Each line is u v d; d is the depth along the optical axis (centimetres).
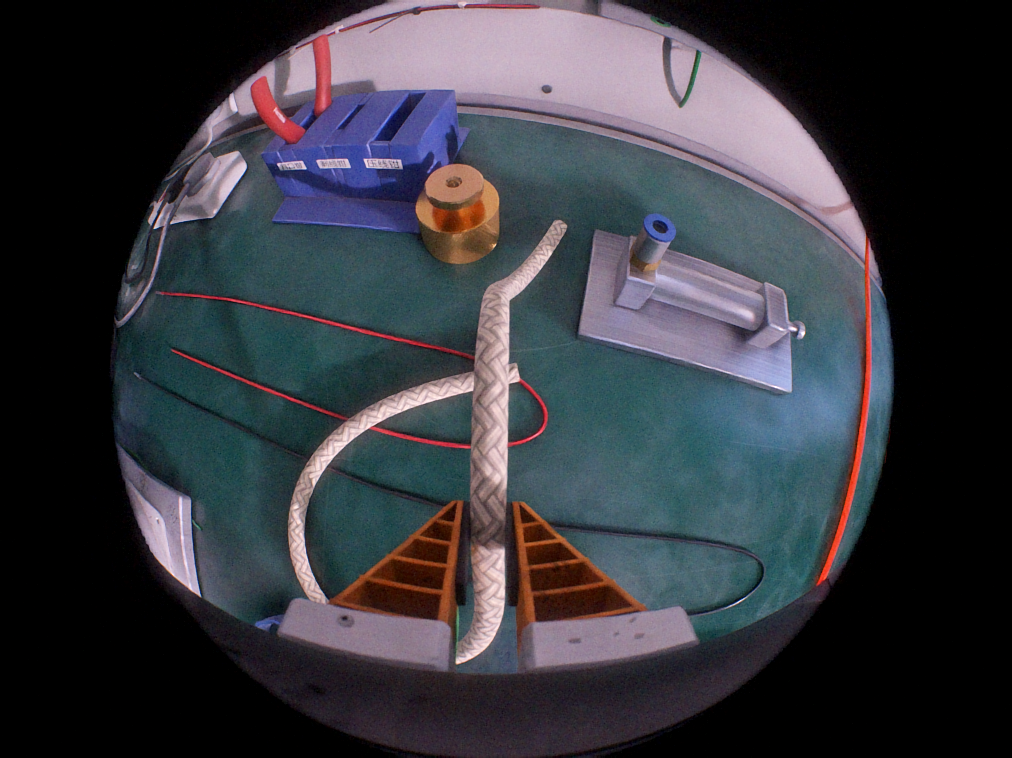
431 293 21.2
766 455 18.5
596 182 23.7
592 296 20.3
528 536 9.3
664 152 25.1
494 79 23.8
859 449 17.5
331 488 18.2
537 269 19.6
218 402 19.5
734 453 18.6
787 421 19.0
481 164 24.2
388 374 19.9
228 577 16.3
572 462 18.6
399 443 18.9
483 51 21.0
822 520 17.0
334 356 20.2
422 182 20.7
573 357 20.2
